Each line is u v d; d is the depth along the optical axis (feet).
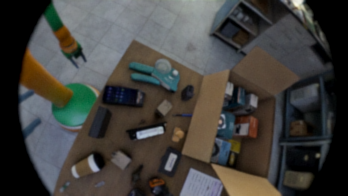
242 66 1.891
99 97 1.892
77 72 4.036
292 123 6.064
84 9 4.583
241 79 2.090
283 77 1.877
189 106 2.325
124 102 1.877
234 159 2.338
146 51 2.311
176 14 5.939
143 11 5.403
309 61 5.272
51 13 1.197
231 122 2.256
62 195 1.427
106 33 4.655
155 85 2.215
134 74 2.019
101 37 4.560
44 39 3.865
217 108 1.790
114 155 1.706
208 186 2.090
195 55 5.703
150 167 1.890
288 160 5.386
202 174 2.107
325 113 4.673
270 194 1.358
